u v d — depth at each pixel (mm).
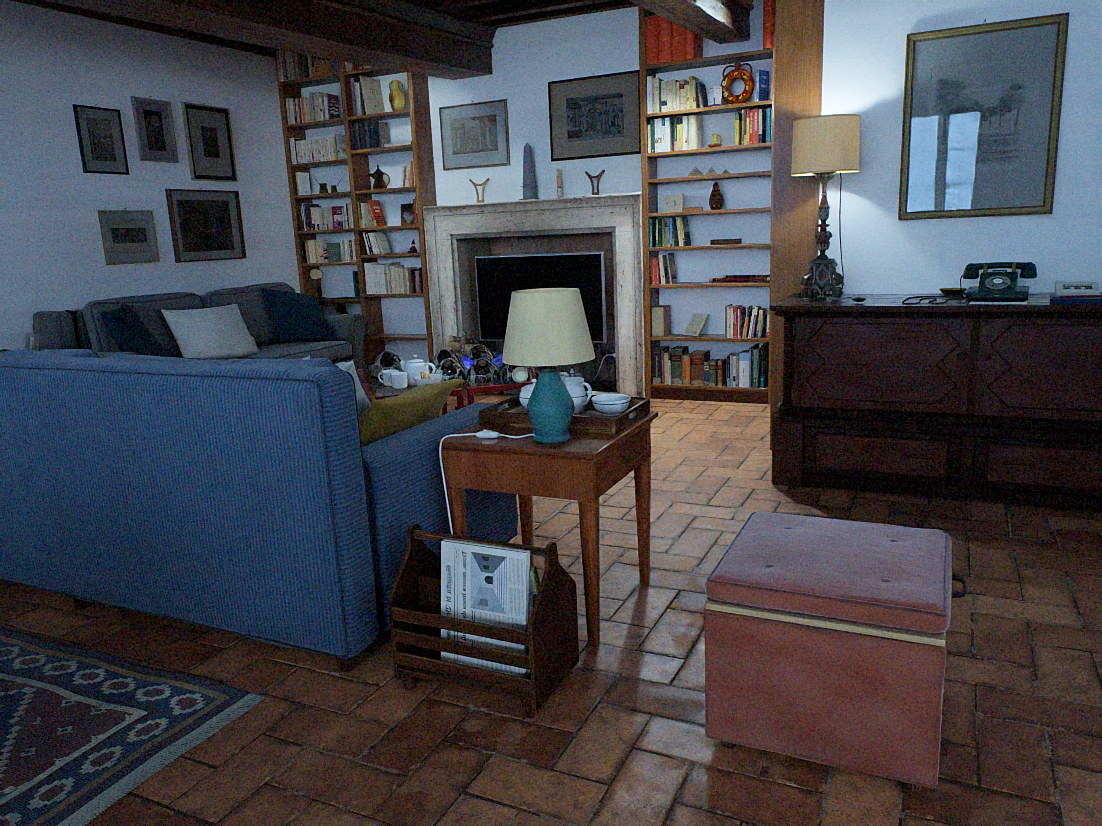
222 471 2143
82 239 4919
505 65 5646
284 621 2162
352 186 6153
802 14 3634
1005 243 3474
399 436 2385
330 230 6334
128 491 2319
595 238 5993
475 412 2673
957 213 3507
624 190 5472
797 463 3508
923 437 3273
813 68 3661
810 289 3622
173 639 2413
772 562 1763
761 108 4949
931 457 3255
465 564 2015
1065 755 1719
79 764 1833
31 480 2511
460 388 4127
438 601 2118
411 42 4836
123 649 2368
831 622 1609
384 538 2191
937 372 3221
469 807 1646
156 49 5299
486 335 5860
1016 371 3102
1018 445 3128
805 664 1645
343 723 1953
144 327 4671
